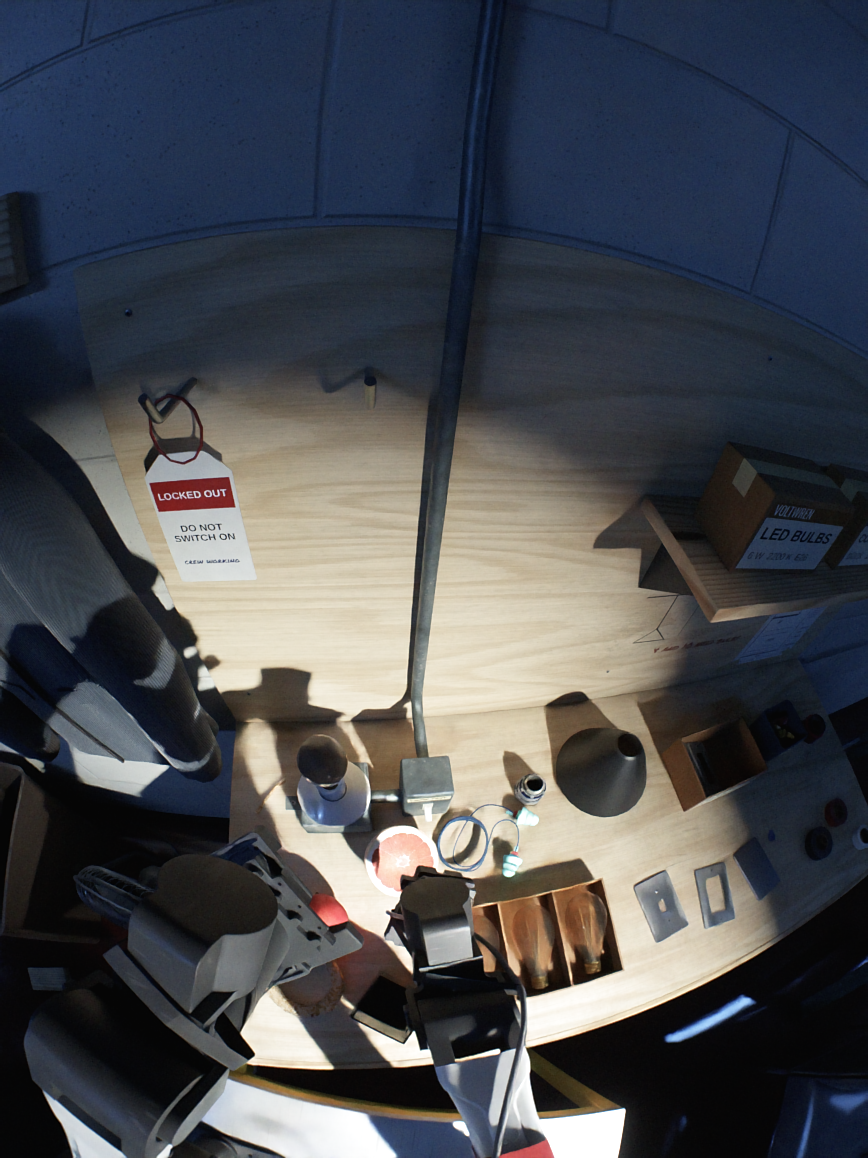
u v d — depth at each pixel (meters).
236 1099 0.268
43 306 0.249
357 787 0.614
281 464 0.401
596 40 0.166
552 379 0.377
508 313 0.329
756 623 0.757
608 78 0.193
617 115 0.218
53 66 0.093
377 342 0.334
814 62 0.126
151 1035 0.101
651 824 0.663
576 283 0.313
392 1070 0.793
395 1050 0.384
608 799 0.657
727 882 0.570
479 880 0.591
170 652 0.429
